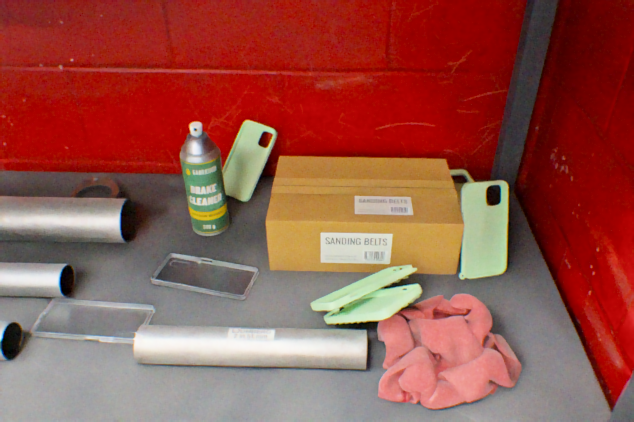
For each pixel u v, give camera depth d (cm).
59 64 101.6
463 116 105.2
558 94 96.6
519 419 66.4
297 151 111.0
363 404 68.1
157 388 70.0
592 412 67.2
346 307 81.3
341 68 100.4
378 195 88.1
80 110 107.1
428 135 107.9
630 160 71.9
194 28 96.9
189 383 70.6
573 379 71.2
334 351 69.8
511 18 94.1
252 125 107.0
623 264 73.2
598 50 81.7
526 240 94.8
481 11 93.6
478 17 94.2
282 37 97.3
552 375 71.7
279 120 107.0
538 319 79.7
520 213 101.4
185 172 89.0
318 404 68.1
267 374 71.8
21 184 109.2
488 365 66.8
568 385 70.4
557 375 71.7
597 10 82.2
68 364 73.1
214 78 102.3
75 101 106.0
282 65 100.4
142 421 66.1
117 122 108.4
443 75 100.5
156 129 109.0
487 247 86.6
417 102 103.8
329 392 69.5
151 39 98.3
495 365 67.4
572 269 89.3
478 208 84.8
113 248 92.9
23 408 67.6
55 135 110.5
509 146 102.1
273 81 102.3
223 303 82.4
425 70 100.1
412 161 96.9
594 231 81.8
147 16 95.9
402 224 82.1
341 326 78.6
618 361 73.9
